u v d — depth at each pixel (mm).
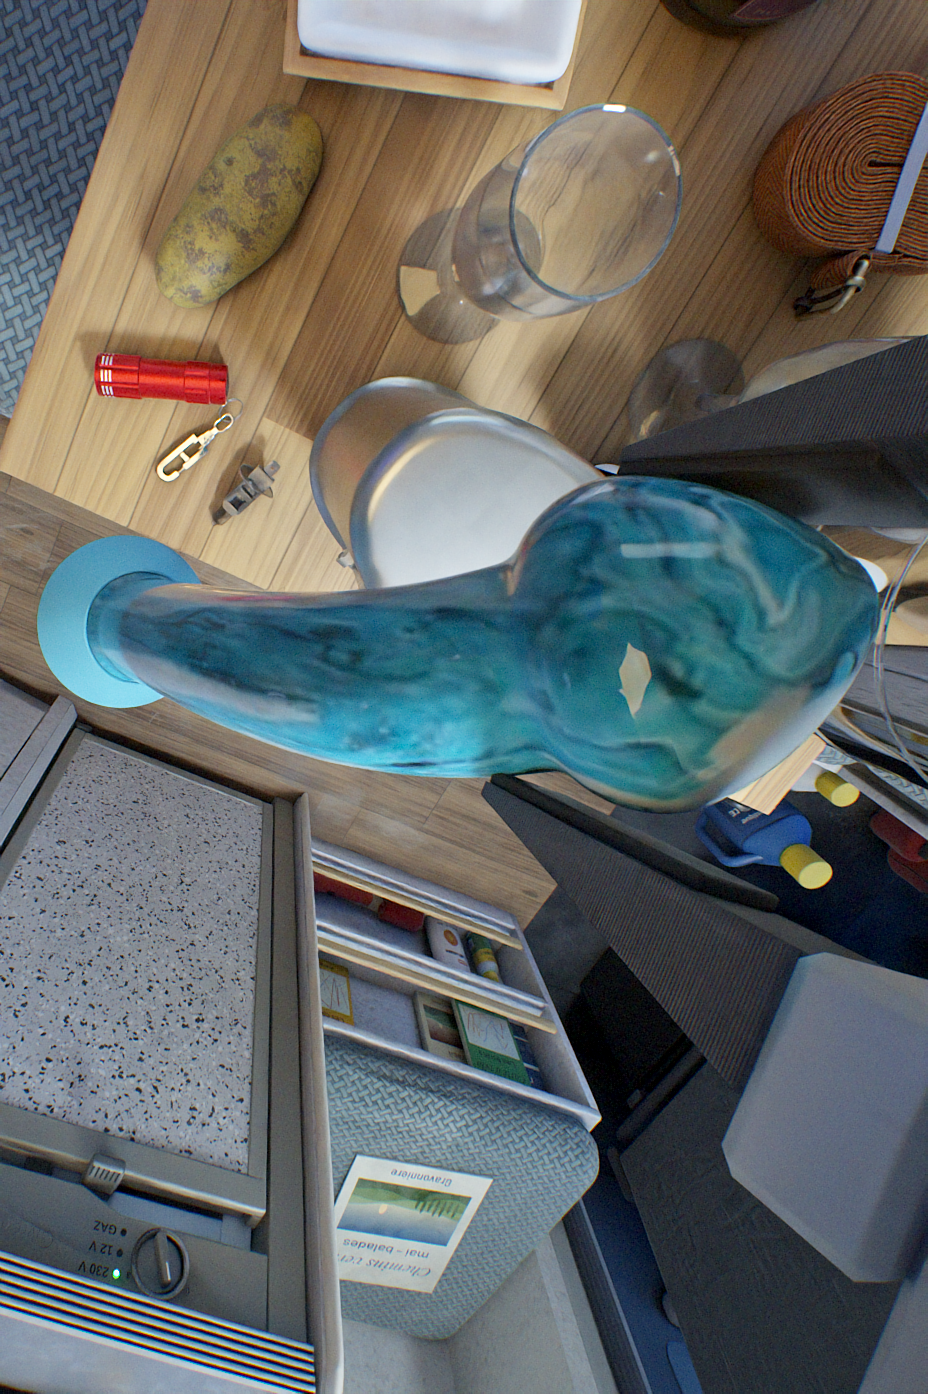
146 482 403
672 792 82
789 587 76
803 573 77
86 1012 837
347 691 107
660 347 384
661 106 345
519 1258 1137
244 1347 612
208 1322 617
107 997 867
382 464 194
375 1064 1037
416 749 102
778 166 339
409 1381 1177
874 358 75
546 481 195
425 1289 1145
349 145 348
